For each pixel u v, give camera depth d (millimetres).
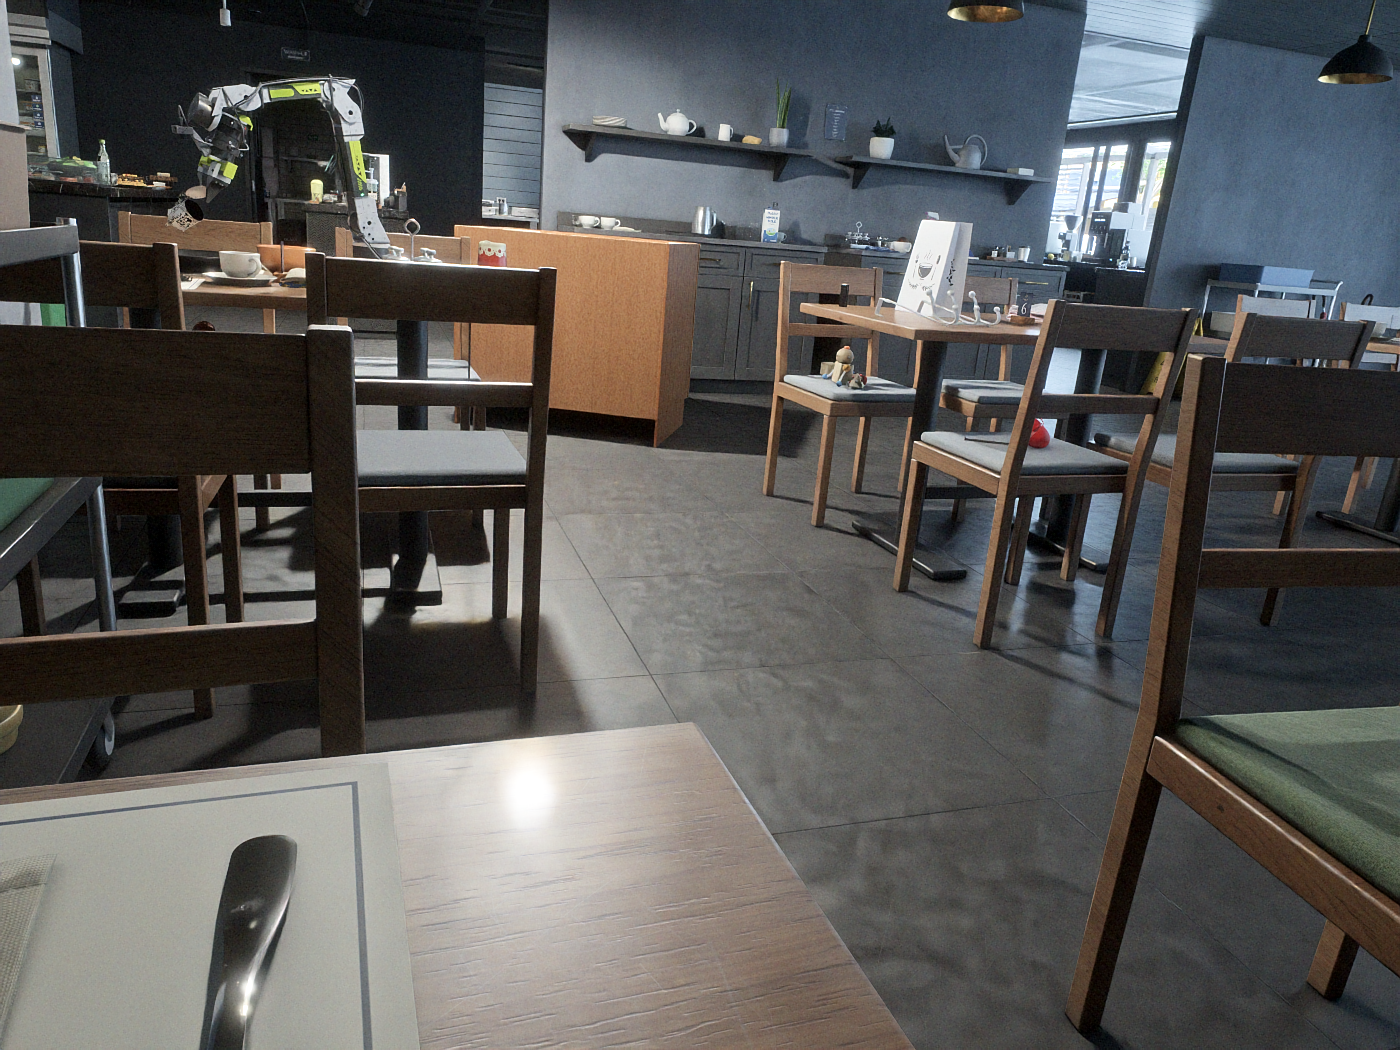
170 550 2409
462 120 10149
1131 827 1149
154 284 1545
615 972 275
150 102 9264
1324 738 1068
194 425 667
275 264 2394
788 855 1548
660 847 332
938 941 1384
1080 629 2596
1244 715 1108
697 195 5930
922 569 2924
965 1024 1240
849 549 3107
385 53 9748
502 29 8594
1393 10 5700
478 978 269
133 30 9056
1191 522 1072
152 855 307
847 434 4943
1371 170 7476
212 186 2231
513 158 12629
